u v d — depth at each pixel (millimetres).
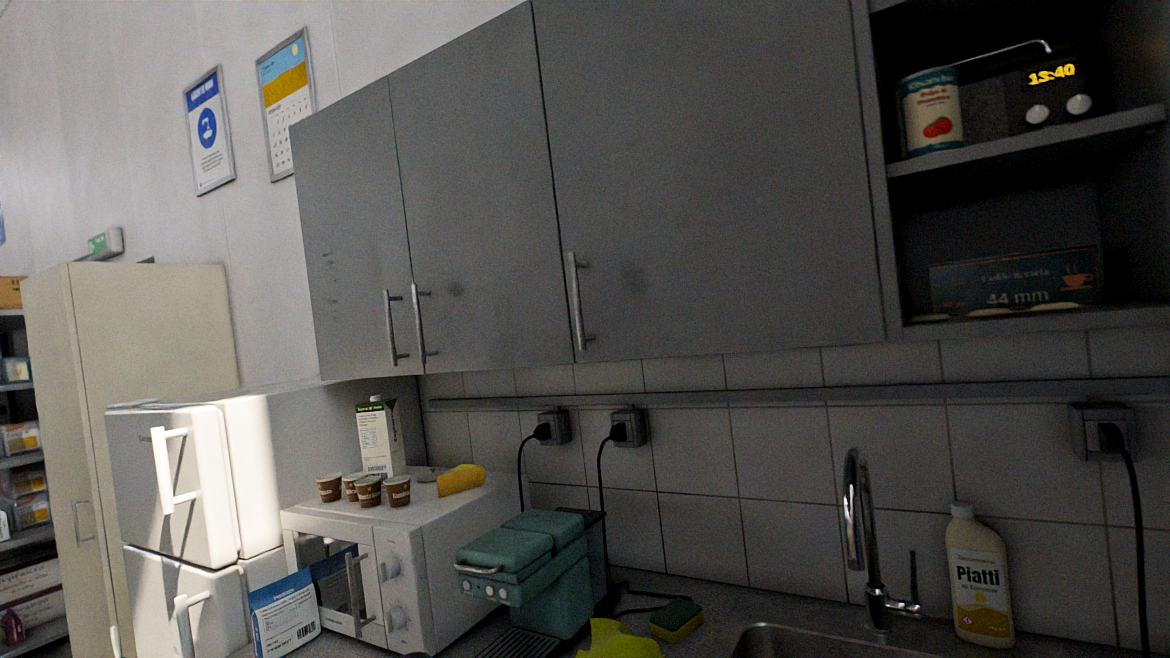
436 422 1648
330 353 1341
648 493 1281
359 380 1504
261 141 2030
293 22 1866
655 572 1288
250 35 2012
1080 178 813
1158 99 576
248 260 2148
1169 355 801
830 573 1079
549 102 942
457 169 1068
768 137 755
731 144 783
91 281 1885
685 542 1241
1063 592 888
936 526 976
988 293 759
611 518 1342
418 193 1131
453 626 1076
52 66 3106
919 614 922
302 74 1852
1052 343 870
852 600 1061
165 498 1136
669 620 1026
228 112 2137
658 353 870
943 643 913
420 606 1016
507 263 1020
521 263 1003
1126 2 629
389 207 1182
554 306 971
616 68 869
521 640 1021
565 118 927
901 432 993
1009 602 879
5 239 3857
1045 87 722
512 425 1488
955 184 802
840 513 1060
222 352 2213
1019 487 908
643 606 1144
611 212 895
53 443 2017
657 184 848
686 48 806
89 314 1873
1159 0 550
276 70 1931
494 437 1527
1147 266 650
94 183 2917
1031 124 723
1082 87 704
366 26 1671
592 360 938
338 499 1262
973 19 739
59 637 3039
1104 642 866
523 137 977
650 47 836
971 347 927
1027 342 887
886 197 686
